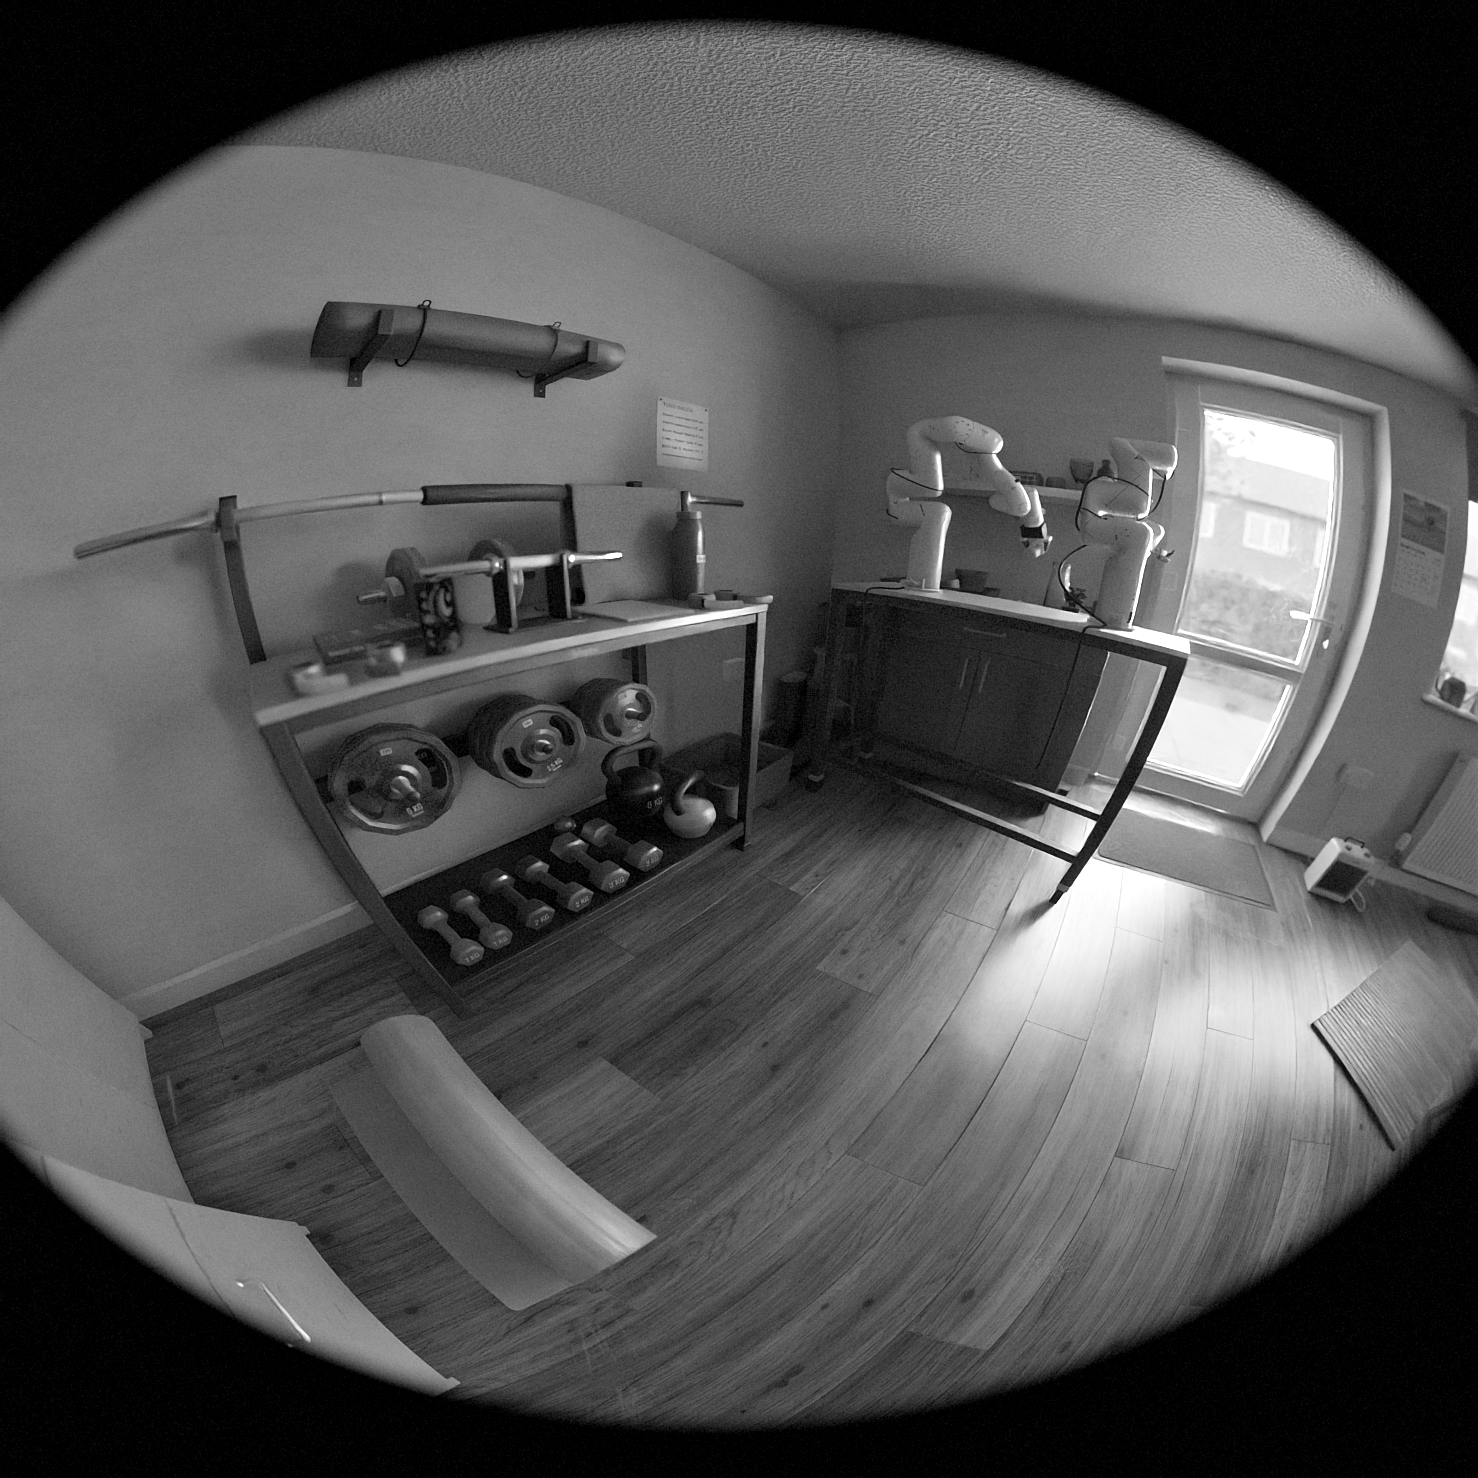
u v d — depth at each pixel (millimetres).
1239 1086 395
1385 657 693
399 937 620
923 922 1082
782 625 1942
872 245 761
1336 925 686
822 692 1517
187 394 344
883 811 1589
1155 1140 368
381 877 1009
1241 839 1228
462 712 1066
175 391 322
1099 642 851
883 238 710
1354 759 863
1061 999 784
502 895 1020
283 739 434
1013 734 1493
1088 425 1139
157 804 561
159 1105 292
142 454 344
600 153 338
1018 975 876
